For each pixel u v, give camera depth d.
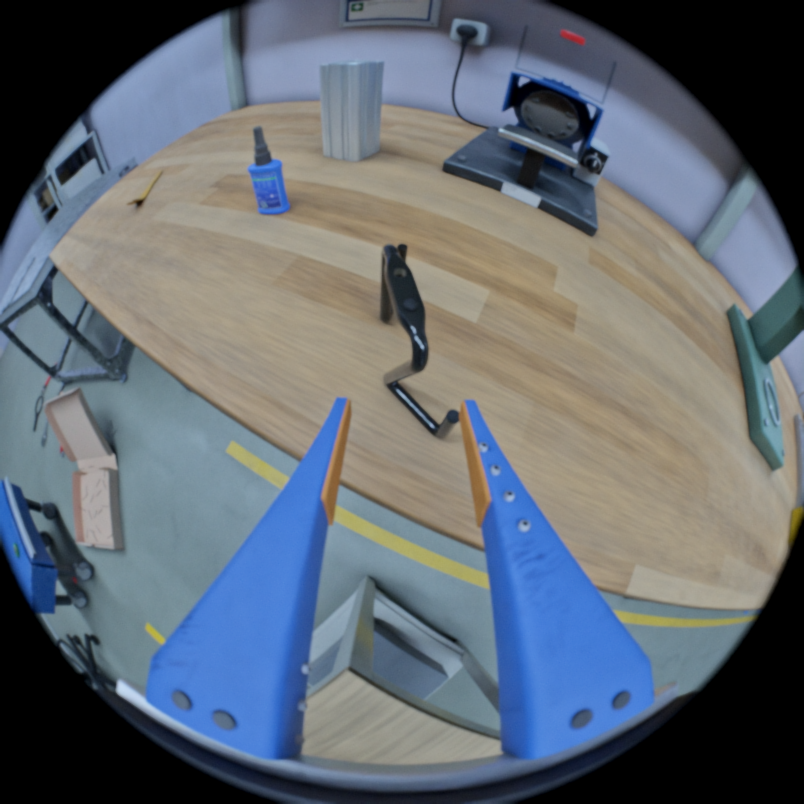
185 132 0.697
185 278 0.246
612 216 0.358
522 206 0.322
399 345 0.226
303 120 0.444
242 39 0.302
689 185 0.305
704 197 0.295
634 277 0.294
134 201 0.302
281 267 0.252
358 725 0.198
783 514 0.159
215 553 0.886
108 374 1.017
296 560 0.053
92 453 0.907
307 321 0.230
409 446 0.197
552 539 0.057
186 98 0.521
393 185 0.317
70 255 0.284
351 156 0.336
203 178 0.338
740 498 0.183
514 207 0.319
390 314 0.221
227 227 0.278
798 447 0.211
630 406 0.220
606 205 0.373
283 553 0.054
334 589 0.884
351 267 0.255
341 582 0.896
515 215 0.311
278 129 0.422
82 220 0.340
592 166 0.308
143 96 0.443
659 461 0.201
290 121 0.445
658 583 0.157
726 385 0.247
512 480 0.073
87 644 0.440
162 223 0.290
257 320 0.228
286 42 0.343
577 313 0.254
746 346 0.253
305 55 0.393
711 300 0.322
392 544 0.960
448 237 0.280
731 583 0.138
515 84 0.233
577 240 0.306
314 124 0.427
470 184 0.333
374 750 0.178
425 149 0.376
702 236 0.366
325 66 0.207
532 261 0.277
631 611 0.830
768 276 0.257
